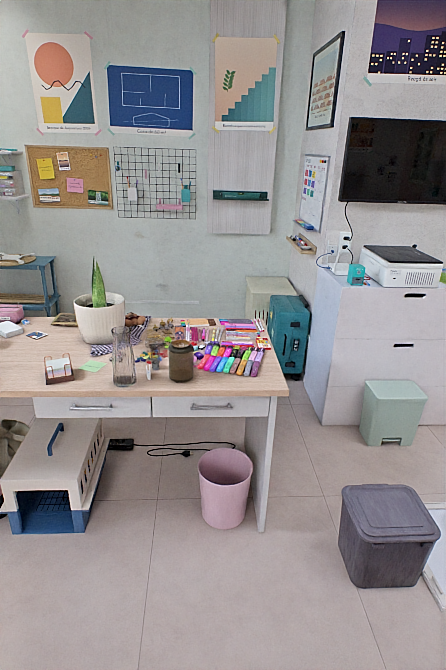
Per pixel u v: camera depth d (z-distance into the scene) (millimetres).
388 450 2385
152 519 1893
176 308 3661
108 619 1490
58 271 3470
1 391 1436
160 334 1905
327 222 2540
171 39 2870
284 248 3502
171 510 1943
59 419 2049
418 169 2375
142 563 1693
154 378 1546
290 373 2996
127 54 2890
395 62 2219
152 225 3364
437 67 2240
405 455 2350
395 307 2273
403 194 2426
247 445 2248
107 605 1535
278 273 3587
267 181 3222
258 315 3204
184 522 1884
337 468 2236
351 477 2178
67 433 1953
